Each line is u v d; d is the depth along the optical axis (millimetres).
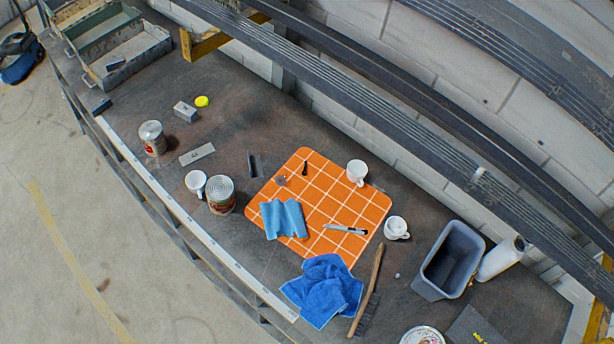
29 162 1877
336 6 1020
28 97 2210
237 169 1077
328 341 817
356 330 842
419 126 674
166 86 1245
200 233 937
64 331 1344
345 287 878
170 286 1639
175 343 1471
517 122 854
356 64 839
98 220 1764
